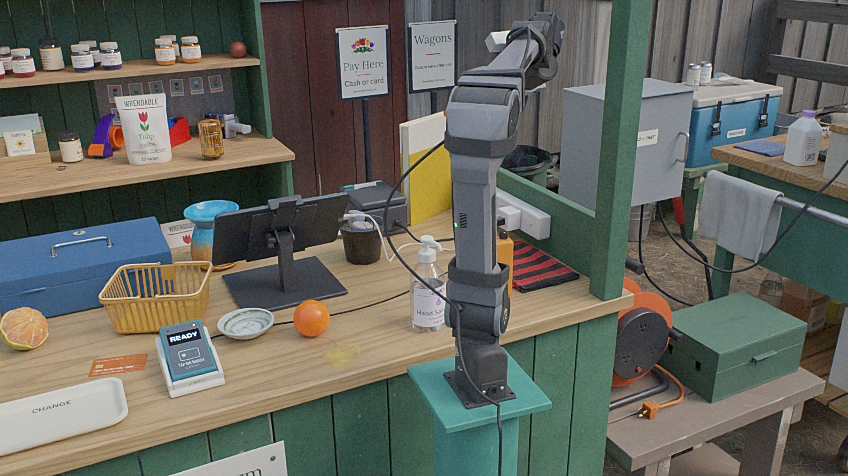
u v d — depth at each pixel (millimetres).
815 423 2444
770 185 2191
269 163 2575
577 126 1789
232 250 1368
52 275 1304
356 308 1338
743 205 2056
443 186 1781
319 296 1373
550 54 1173
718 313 1844
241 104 2939
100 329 1289
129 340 1252
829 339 2470
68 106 2659
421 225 1723
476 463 1065
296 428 1159
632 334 1654
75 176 2391
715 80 4038
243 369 1163
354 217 1521
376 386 1203
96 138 2586
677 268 3576
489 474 1075
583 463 1517
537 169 3281
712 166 3770
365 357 1189
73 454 984
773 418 1811
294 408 1145
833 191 1953
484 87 969
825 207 2042
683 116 1799
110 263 1343
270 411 1103
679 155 1839
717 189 2120
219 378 1123
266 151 2630
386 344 1226
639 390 1778
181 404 1078
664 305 1712
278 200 1296
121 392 1085
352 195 1661
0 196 2224
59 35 2570
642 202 1836
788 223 2159
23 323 1205
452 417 1013
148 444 1030
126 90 2728
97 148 2566
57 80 2401
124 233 1472
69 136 2494
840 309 2533
